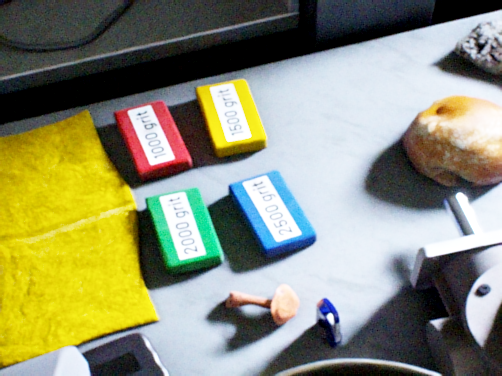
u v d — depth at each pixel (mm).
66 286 835
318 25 953
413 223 859
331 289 827
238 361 795
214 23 974
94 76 991
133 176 900
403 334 801
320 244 851
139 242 860
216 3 989
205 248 830
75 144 917
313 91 945
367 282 829
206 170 900
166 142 893
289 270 839
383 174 889
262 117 931
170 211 852
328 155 903
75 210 875
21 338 808
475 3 1055
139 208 880
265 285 832
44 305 826
